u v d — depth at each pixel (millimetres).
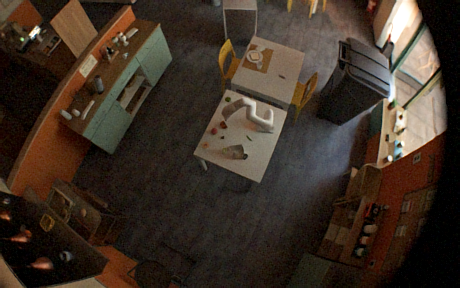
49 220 1940
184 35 3954
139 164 3104
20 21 4673
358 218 1621
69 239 1836
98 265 1700
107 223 2354
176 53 3800
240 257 2399
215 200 2751
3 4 3846
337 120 2723
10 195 1922
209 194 2794
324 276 1392
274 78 2454
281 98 2343
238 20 3075
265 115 2001
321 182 2584
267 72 2500
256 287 2188
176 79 3574
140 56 2870
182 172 2966
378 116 2421
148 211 2819
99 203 2461
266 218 2547
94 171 3167
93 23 4683
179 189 2880
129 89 3169
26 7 4626
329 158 2685
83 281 1364
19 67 4723
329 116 2749
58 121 2524
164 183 2943
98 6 4989
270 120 1958
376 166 1970
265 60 2571
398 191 1441
